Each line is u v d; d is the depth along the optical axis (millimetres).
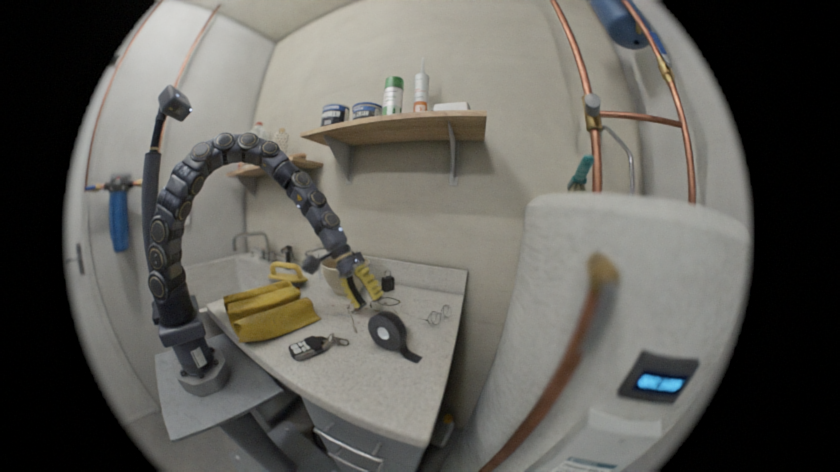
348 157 759
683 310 56
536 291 254
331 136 633
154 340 402
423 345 406
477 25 518
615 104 397
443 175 668
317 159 832
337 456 273
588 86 240
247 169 772
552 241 228
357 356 354
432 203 693
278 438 532
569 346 137
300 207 394
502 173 604
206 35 366
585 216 173
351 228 813
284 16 630
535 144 551
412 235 732
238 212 1038
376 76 691
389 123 525
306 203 385
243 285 996
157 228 181
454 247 688
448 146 648
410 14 589
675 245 73
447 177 665
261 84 941
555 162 537
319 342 354
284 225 954
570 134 500
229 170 923
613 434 64
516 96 541
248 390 287
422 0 553
